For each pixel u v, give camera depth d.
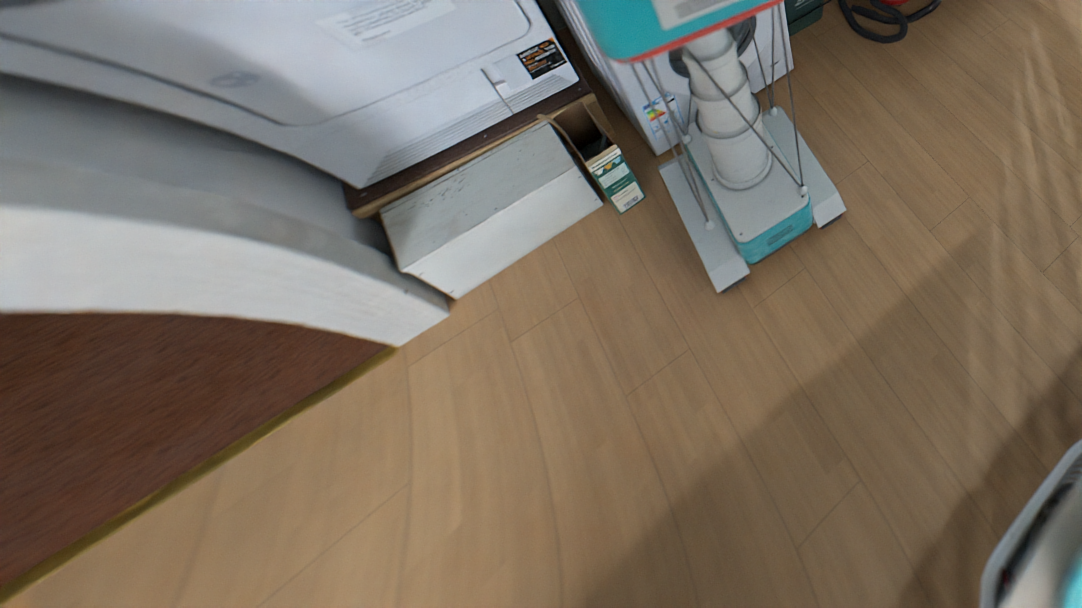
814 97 2.298
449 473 1.499
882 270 1.855
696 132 1.893
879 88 2.343
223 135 1.475
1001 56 2.494
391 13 1.415
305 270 1.365
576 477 1.477
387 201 1.674
